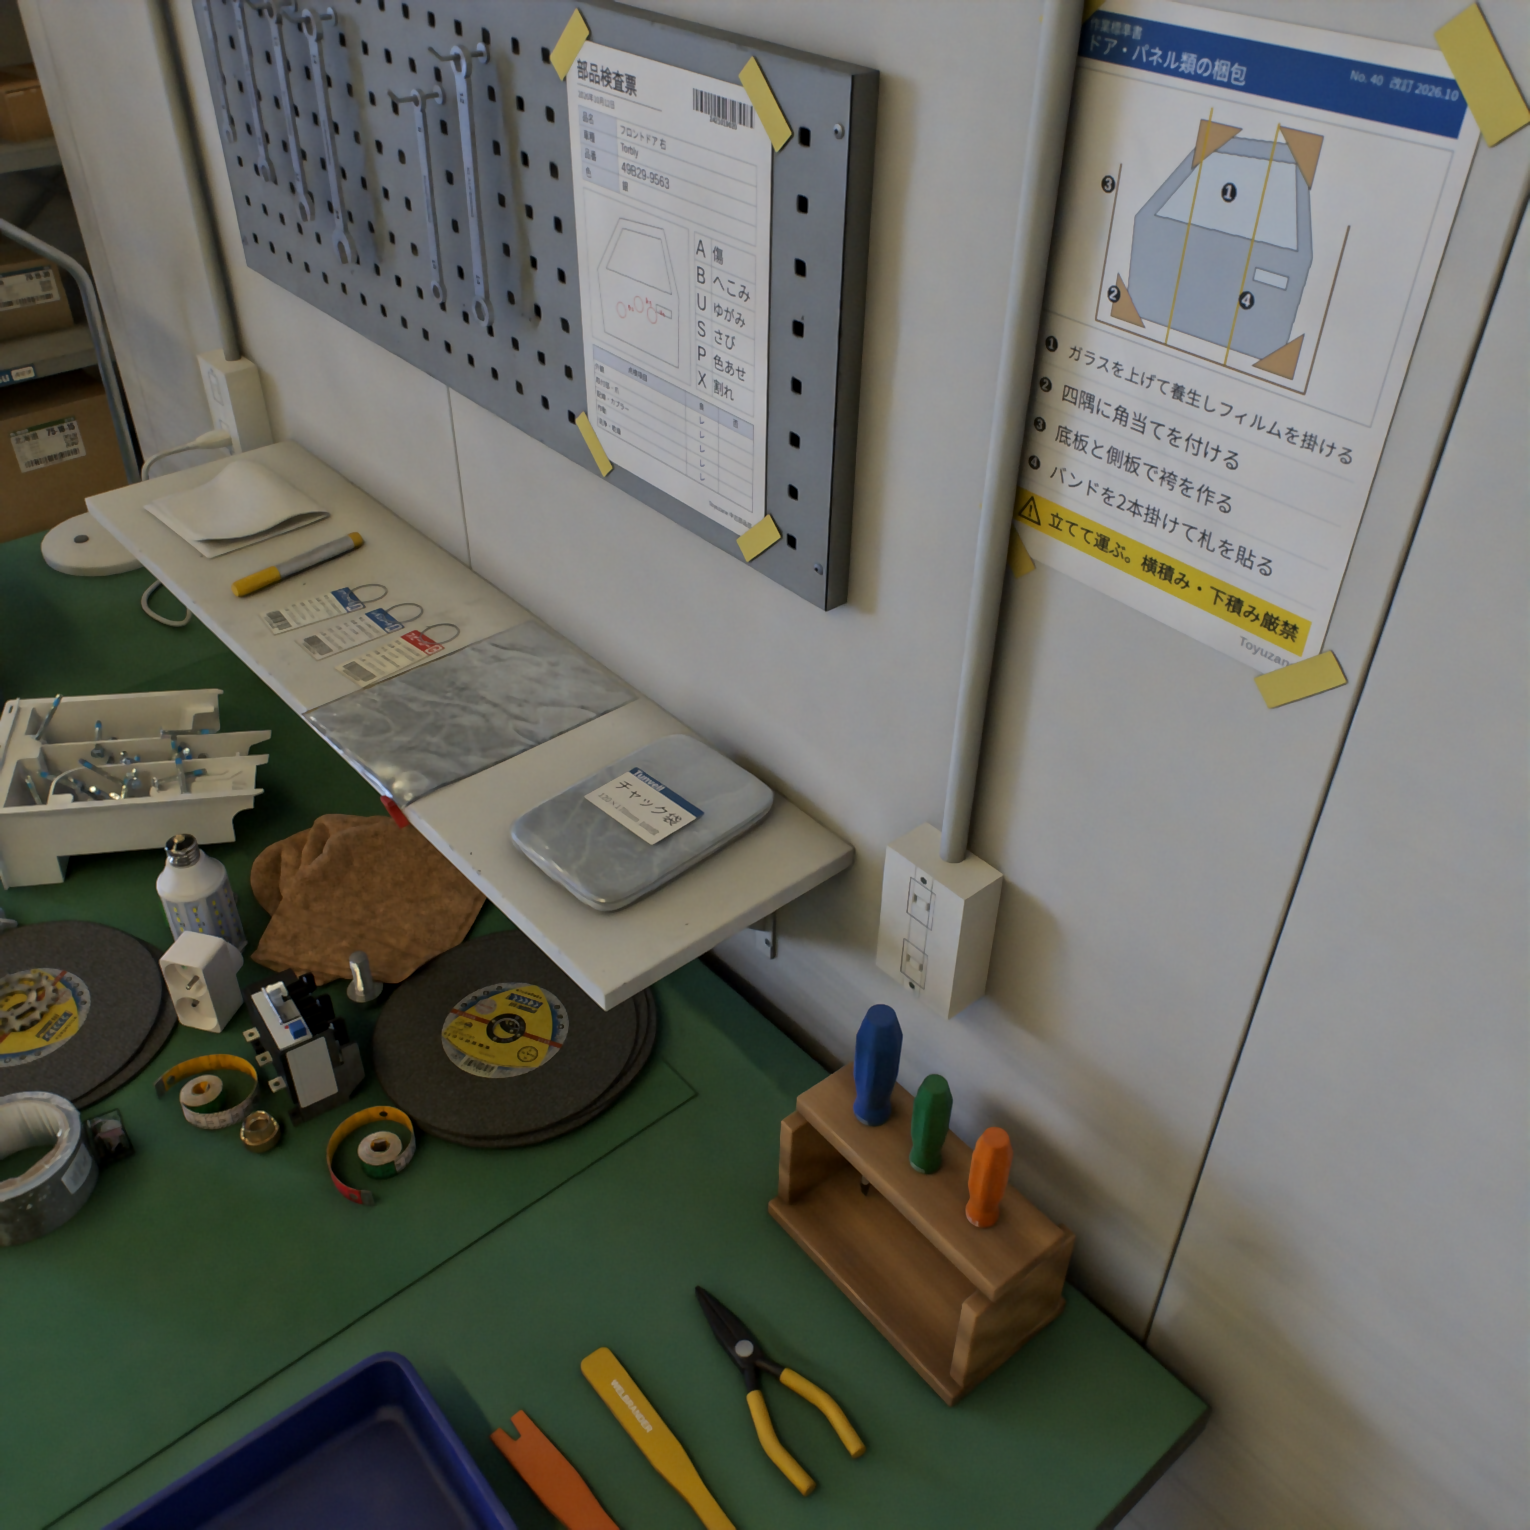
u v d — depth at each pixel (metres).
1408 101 0.579
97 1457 0.956
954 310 0.808
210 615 1.350
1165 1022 0.911
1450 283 0.595
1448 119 0.570
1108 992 0.941
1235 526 0.722
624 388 1.055
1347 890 0.760
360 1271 1.068
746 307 0.912
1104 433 0.761
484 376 1.211
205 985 1.235
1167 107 0.660
